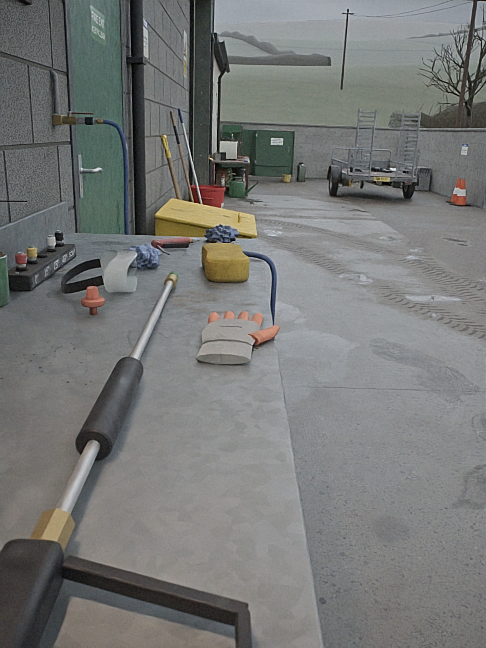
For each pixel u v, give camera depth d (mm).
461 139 11492
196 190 6127
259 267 1451
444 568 1661
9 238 1341
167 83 4545
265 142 13998
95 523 498
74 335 938
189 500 534
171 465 588
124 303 1116
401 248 6383
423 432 2427
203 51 9215
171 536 486
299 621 405
